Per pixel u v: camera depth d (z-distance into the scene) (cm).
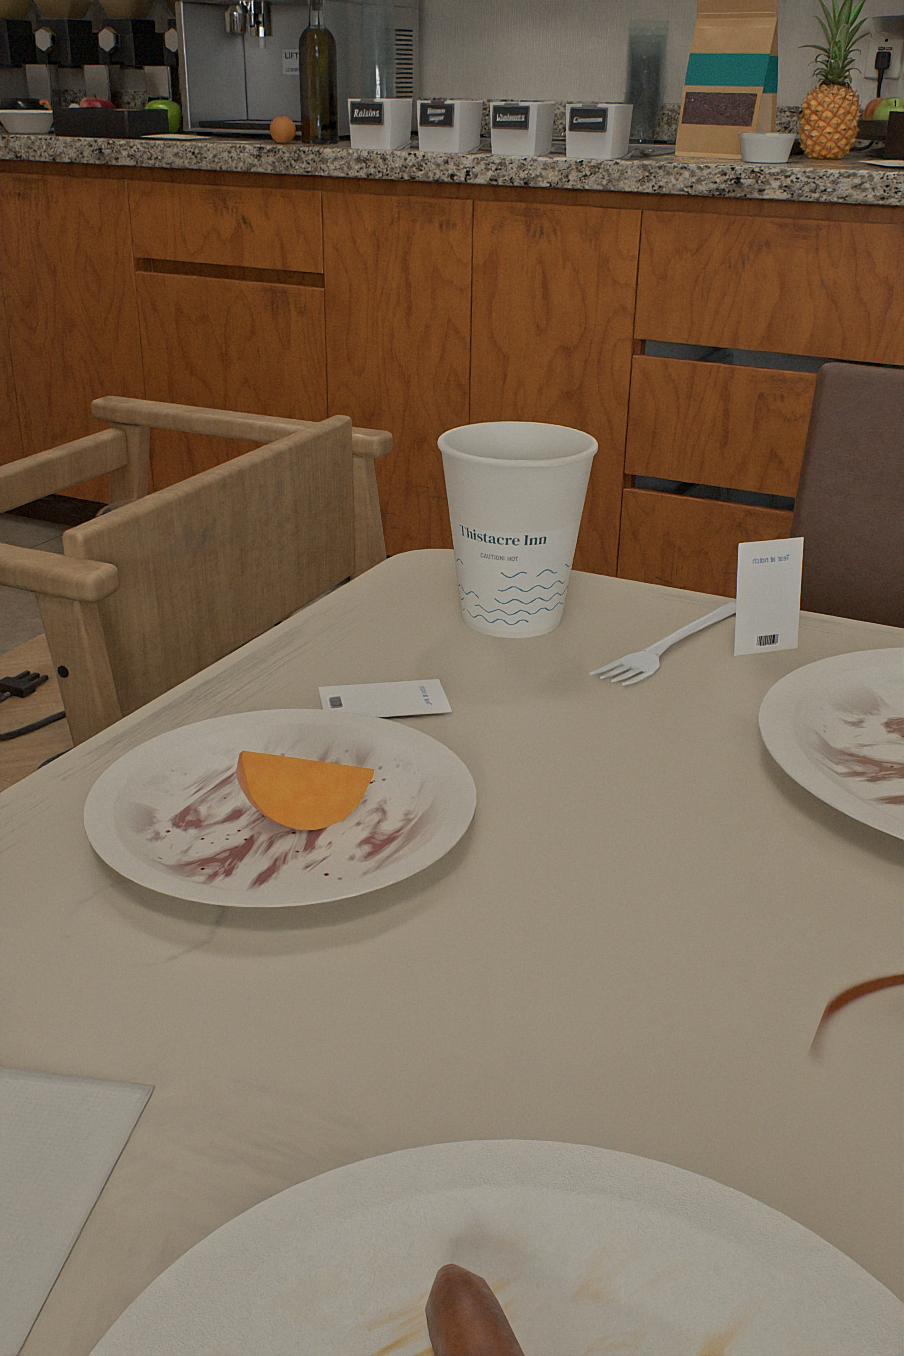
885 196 209.9
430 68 304.7
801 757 59.3
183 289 279.3
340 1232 34.9
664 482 272.4
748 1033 44.6
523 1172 36.7
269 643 74.3
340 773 56.5
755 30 227.8
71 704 97.8
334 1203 35.6
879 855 54.9
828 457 103.6
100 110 270.7
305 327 269.4
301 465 120.7
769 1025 45.0
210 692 68.4
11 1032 44.1
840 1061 43.4
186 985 46.5
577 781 60.3
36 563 93.9
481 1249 35.4
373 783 59.5
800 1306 33.1
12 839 55.1
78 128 274.7
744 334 230.1
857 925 50.3
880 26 238.7
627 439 247.2
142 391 294.5
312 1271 34.2
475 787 59.7
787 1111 41.2
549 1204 36.0
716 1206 35.6
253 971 47.3
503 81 298.2
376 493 132.3
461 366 256.9
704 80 234.8
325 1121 40.6
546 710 67.0
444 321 254.9
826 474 104.0
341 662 72.1
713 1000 46.1
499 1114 41.0
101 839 52.6
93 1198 37.5
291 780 55.0
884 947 49.1
